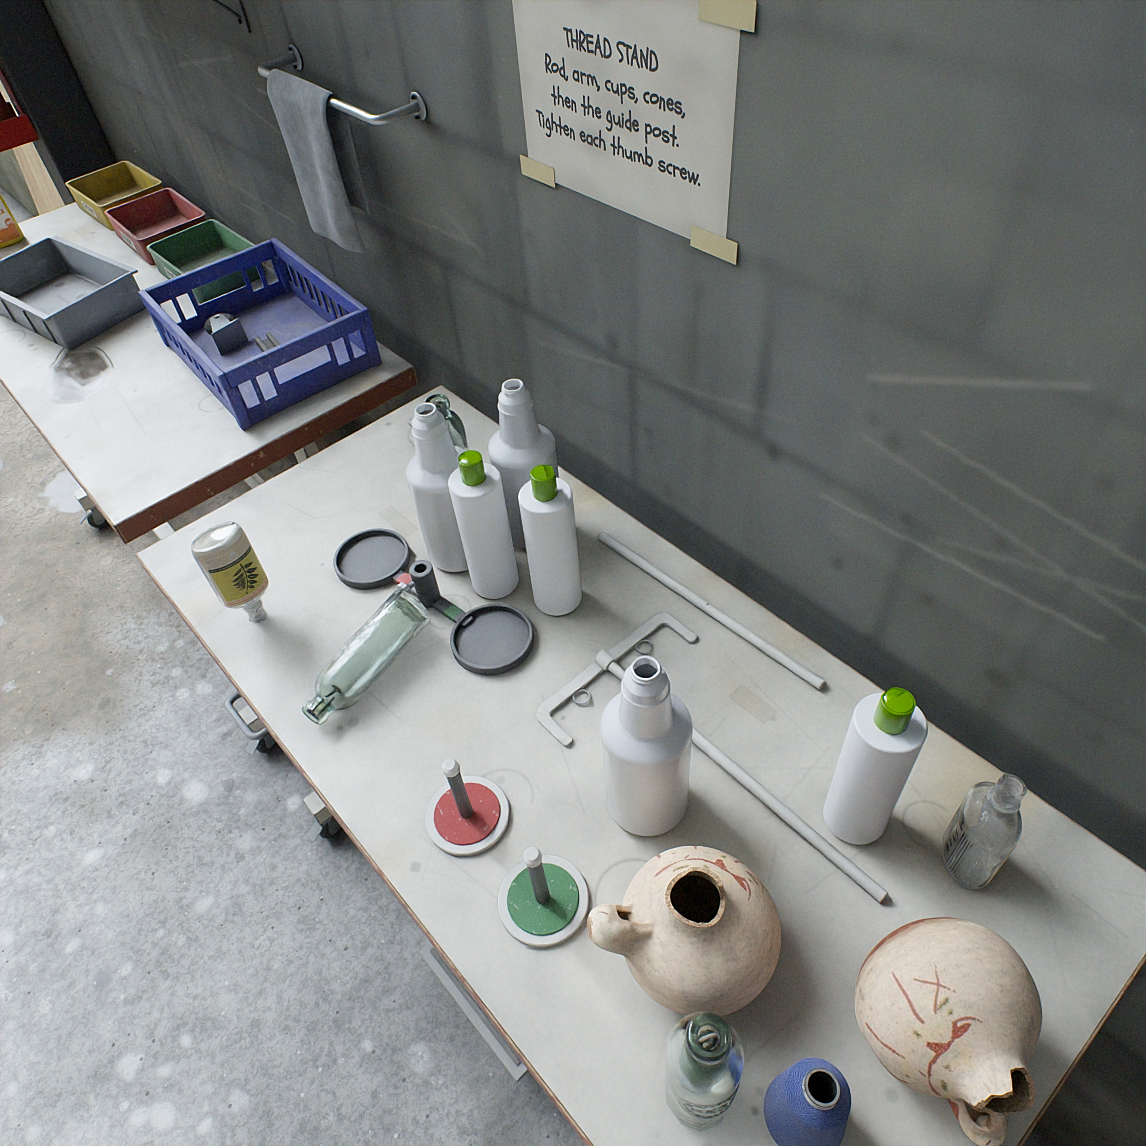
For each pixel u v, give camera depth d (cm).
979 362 69.8
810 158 71.4
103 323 163.4
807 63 67.0
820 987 77.6
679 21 73.6
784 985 77.9
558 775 93.9
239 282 170.6
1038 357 65.8
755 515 103.4
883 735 73.2
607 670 101.5
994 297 65.8
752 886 73.9
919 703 99.2
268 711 102.5
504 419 103.2
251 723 180.4
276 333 158.1
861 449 84.7
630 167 87.4
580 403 119.8
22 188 370.6
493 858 88.1
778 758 93.1
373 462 132.1
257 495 129.0
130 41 176.0
